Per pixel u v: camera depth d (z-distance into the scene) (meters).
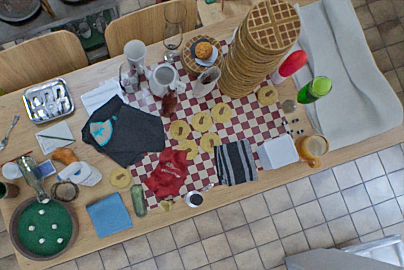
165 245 1.575
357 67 0.838
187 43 0.835
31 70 0.914
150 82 0.812
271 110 0.861
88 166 0.683
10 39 1.096
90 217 0.846
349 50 0.838
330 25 0.861
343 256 1.341
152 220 0.845
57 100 0.853
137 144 0.836
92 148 0.857
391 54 1.631
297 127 0.860
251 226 1.580
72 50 0.886
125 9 1.646
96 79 0.868
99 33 1.429
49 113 0.851
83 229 0.844
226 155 0.839
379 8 1.646
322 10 0.866
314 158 0.780
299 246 1.575
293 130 0.859
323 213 1.584
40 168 0.840
